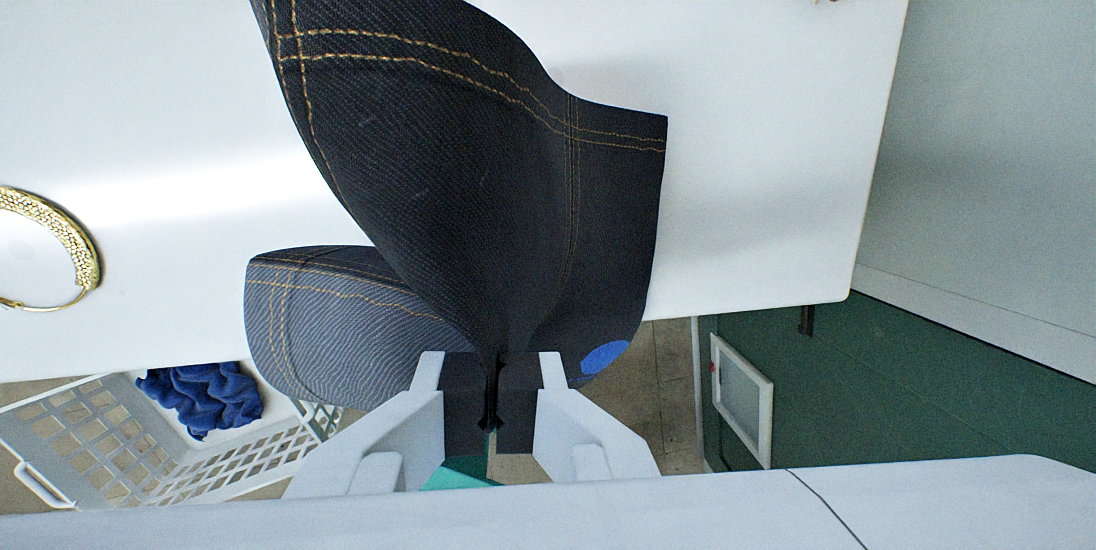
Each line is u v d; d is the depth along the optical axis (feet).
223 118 0.715
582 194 0.655
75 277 0.767
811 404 2.606
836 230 0.964
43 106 0.674
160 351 0.835
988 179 1.349
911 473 0.194
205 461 3.678
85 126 0.691
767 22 0.789
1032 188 1.238
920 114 1.531
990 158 1.332
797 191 0.917
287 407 3.865
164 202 0.746
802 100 0.849
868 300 1.942
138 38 0.662
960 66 1.368
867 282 1.927
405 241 0.277
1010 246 1.324
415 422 0.235
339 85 0.286
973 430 1.599
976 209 1.402
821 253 0.980
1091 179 1.107
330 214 0.793
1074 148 1.128
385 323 0.397
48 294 0.770
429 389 0.256
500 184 0.350
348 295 0.418
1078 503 0.185
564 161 0.589
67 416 3.609
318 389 0.457
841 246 0.981
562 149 0.580
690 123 0.833
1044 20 1.140
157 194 0.740
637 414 4.500
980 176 1.371
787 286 0.997
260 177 0.755
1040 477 0.199
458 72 0.317
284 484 4.159
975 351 1.496
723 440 4.207
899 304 1.777
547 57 0.755
